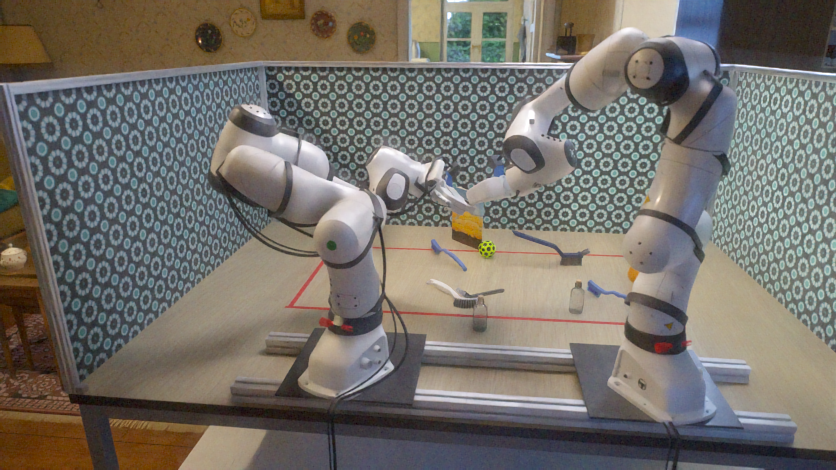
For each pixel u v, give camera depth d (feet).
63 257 4.054
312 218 3.986
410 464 5.785
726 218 6.940
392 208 4.792
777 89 5.855
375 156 4.838
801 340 4.933
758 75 6.275
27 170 3.628
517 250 7.019
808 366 4.538
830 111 4.944
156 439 7.261
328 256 3.602
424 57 27.317
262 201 3.849
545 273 6.329
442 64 7.113
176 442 7.208
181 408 4.080
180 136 5.555
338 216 3.592
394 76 7.287
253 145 4.060
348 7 13.839
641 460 5.853
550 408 3.791
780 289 5.639
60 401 7.980
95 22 14.602
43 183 3.841
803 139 5.343
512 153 4.405
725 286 6.013
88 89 4.239
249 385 4.029
